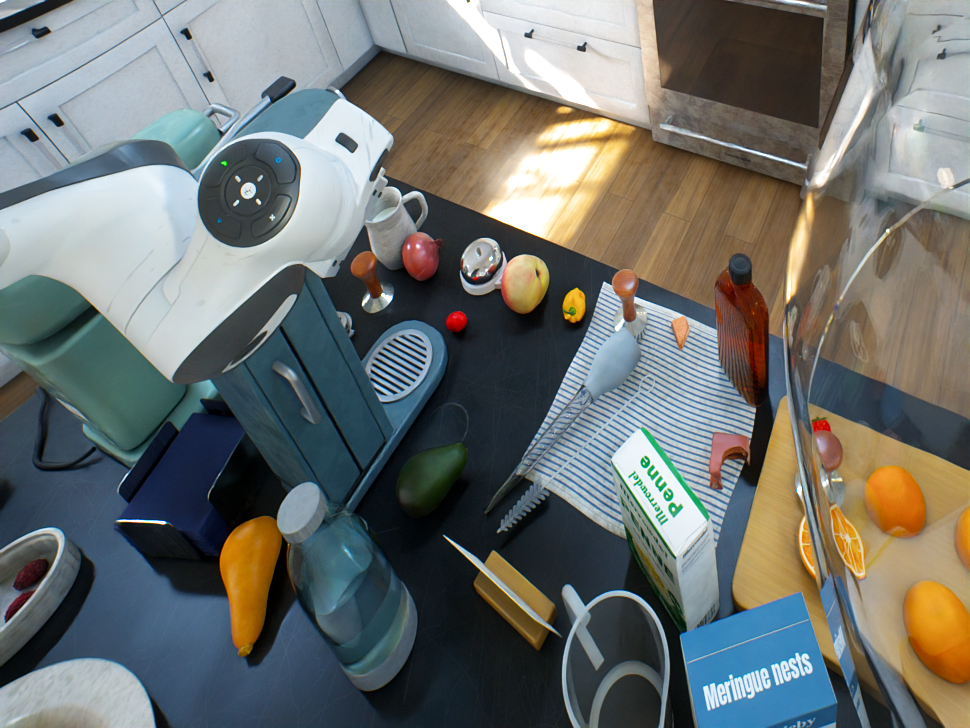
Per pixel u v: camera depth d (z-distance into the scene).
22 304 0.939
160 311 0.532
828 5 2.079
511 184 2.818
